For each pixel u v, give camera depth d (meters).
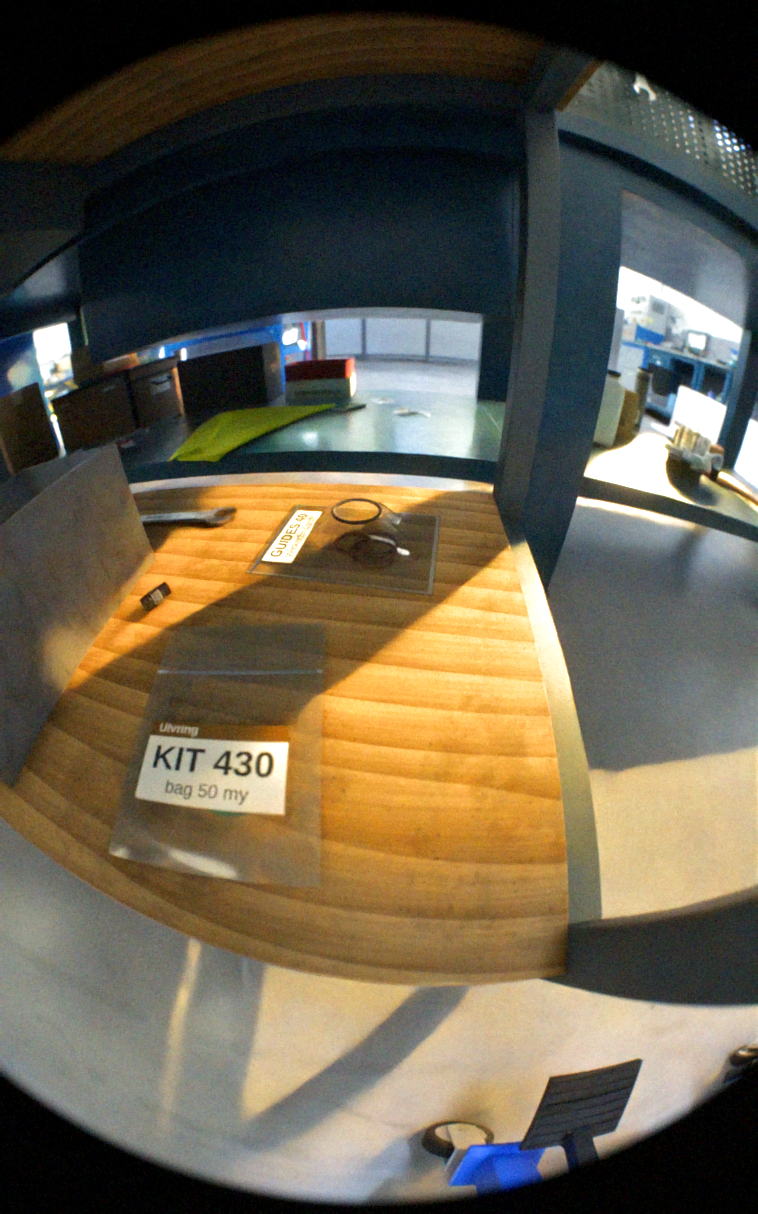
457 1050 0.176
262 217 0.322
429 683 0.261
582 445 0.487
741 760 0.382
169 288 0.401
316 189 0.287
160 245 0.335
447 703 0.248
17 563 0.188
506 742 0.224
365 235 0.348
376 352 4.206
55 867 0.291
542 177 0.158
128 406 0.821
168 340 0.529
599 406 0.435
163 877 0.152
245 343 2.126
